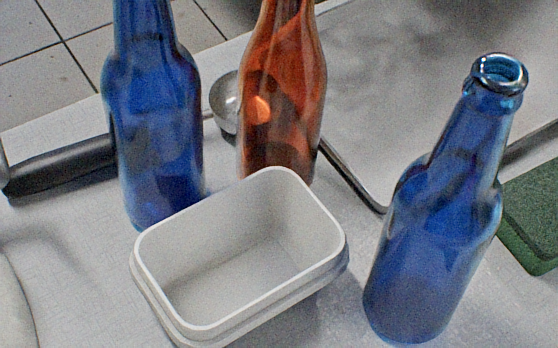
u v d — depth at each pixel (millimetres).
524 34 709
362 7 708
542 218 560
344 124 639
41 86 1607
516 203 566
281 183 541
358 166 615
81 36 1692
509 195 570
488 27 712
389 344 534
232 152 620
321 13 686
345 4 695
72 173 580
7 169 528
